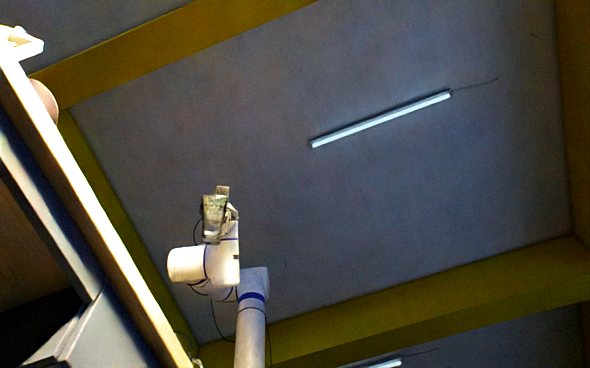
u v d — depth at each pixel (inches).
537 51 108.65
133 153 120.56
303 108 115.05
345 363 130.52
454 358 151.45
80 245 23.64
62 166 22.57
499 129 117.14
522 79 111.56
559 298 119.81
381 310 132.22
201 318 144.79
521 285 121.20
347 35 107.36
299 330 137.99
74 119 116.40
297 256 134.39
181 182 124.15
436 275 135.64
